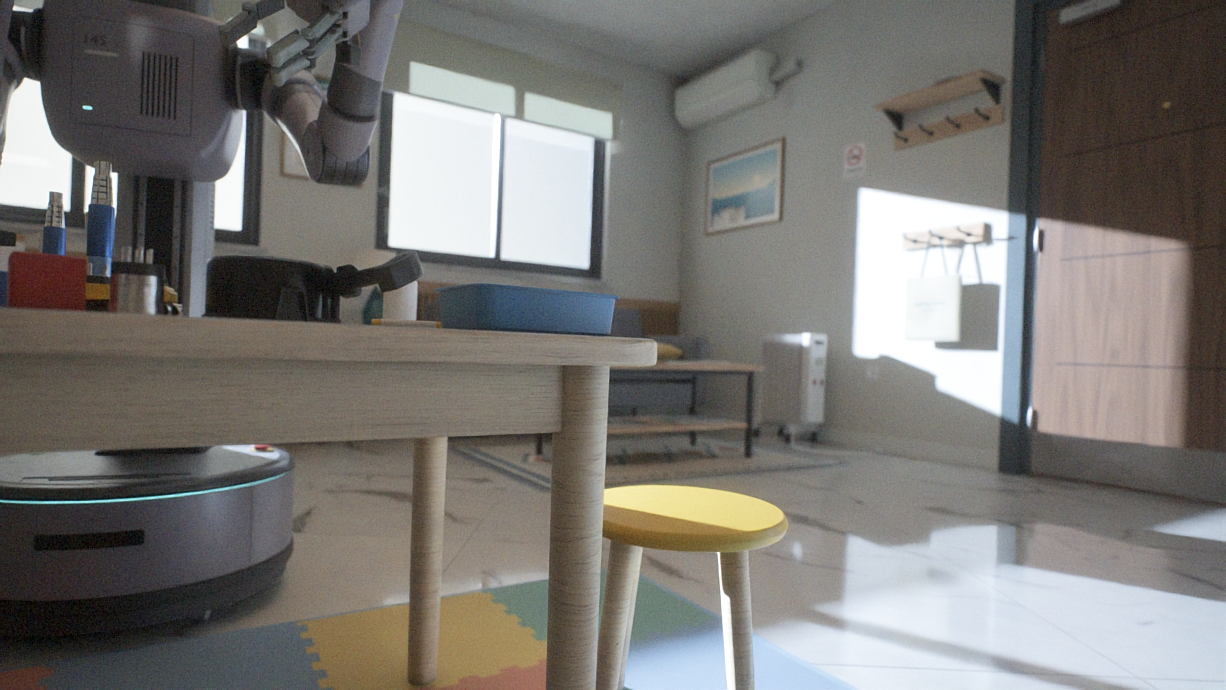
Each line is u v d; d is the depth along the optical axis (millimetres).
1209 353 2463
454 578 1412
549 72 4447
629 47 4647
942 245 3287
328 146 1006
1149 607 1387
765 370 4012
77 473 1105
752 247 4484
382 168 3999
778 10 4077
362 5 792
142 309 450
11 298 417
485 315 552
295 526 1760
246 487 1165
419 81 3997
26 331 353
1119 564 1683
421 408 522
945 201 3344
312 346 427
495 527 1820
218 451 1363
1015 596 1424
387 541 1657
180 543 1076
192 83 1167
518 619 1198
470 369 542
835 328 3889
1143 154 2653
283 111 1136
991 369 3127
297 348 422
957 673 1063
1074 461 2825
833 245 3919
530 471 2622
